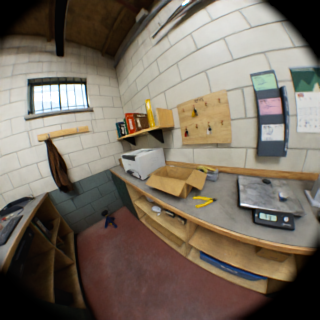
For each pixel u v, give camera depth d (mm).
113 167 1422
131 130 1085
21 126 493
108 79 1257
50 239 433
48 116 731
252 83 303
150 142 1217
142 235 931
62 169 820
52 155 730
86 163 1135
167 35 511
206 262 426
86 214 1076
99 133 1258
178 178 689
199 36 364
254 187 314
